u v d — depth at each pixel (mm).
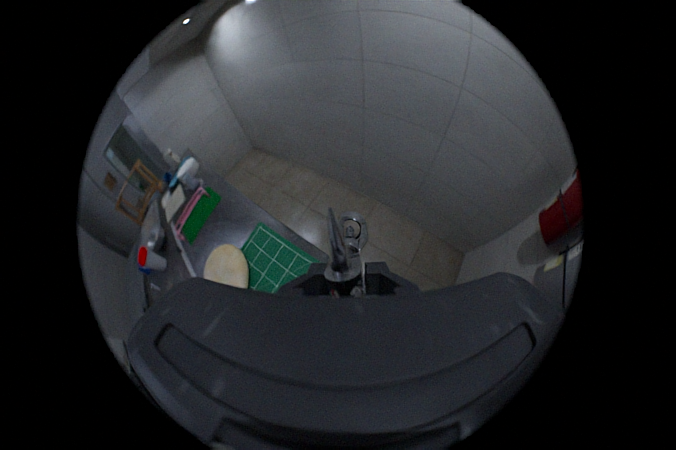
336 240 80
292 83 766
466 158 545
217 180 580
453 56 207
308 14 262
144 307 441
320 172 1601
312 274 92
